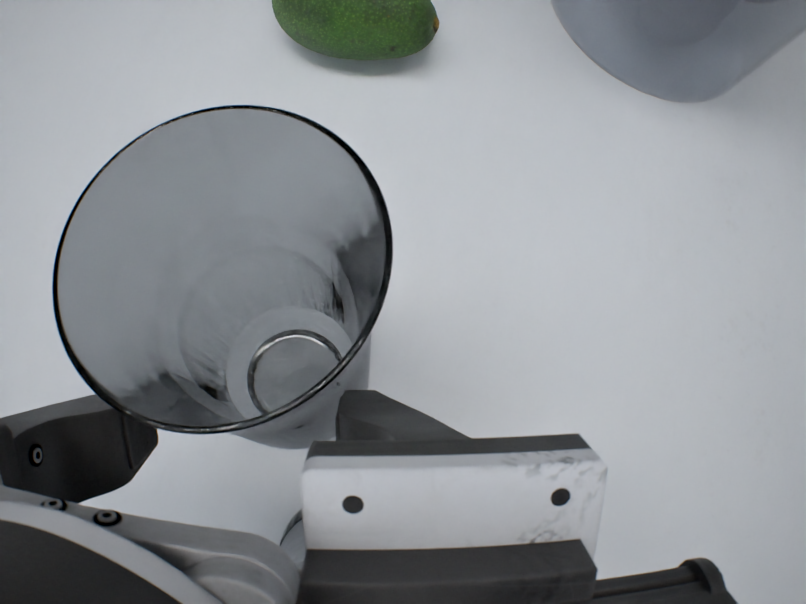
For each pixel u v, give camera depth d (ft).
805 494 0.984
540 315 1.015
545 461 0.244
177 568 0.183
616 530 0.948
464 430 0.966
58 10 1.079
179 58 1.068
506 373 0.990
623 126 1.108
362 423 0.398
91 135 1.022
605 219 1.062
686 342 1.027
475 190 1.053
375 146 1.056
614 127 1.106
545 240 1.044
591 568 0.225
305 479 0.240
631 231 1.062
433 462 0.246
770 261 1.078
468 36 1.123
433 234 1.030
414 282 1.010
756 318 1.049
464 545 0.248
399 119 1.071
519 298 1.018
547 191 1.064
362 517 0.244
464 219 1.040
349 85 1.078
